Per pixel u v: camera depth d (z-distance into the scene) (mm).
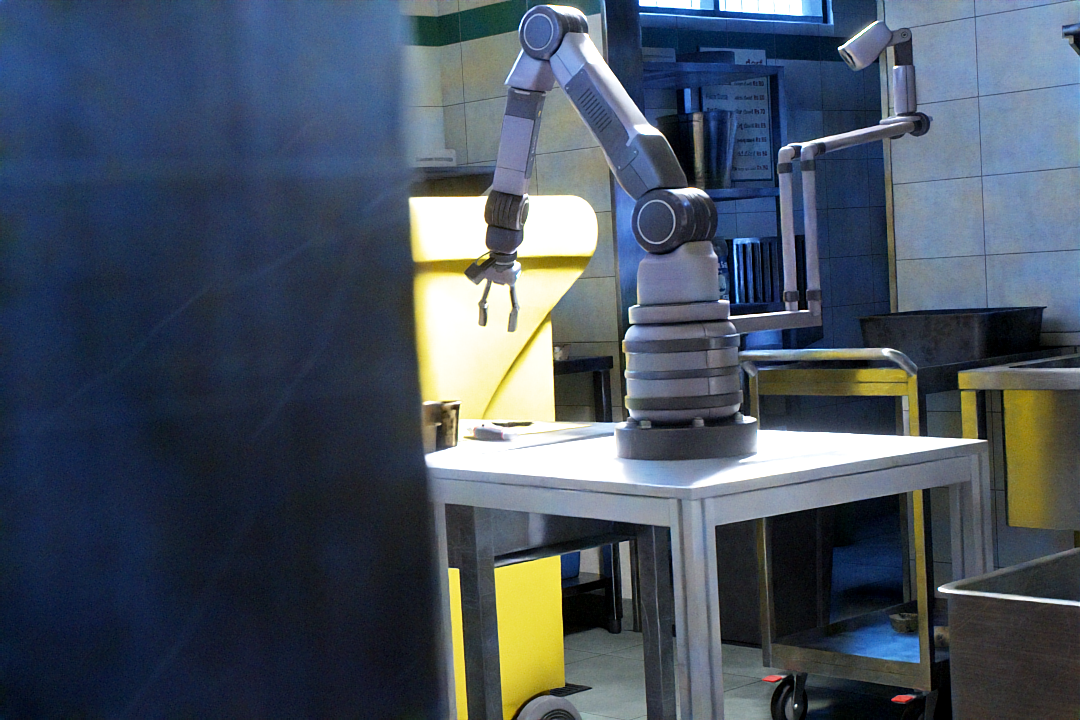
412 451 108
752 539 5275
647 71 6072
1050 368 3853
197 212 95
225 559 96
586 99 2721
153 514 92
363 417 105
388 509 106
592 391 5683
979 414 3943
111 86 91
